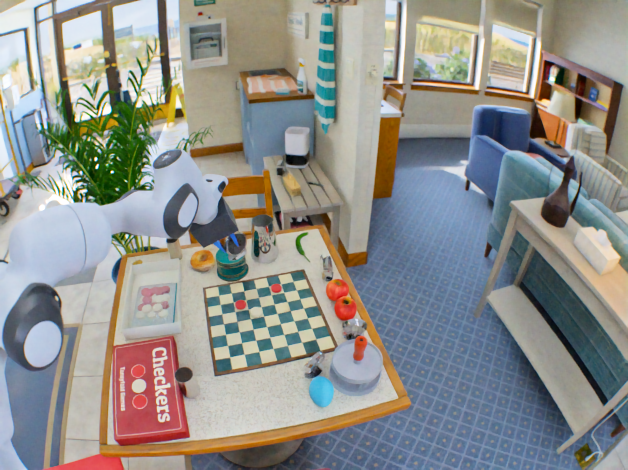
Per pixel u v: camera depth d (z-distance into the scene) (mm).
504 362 1703
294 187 2153
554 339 1569
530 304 1795
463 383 1627
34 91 3786
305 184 2298
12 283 348
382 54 1613
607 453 1074
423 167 3633
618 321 920
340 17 1759
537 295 1870
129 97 3413
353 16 1586
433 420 1474
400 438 1413
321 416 786
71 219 433
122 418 701
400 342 1869
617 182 2392
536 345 1554
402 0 3300
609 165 2889
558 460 1155
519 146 2830
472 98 4158
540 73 4095
